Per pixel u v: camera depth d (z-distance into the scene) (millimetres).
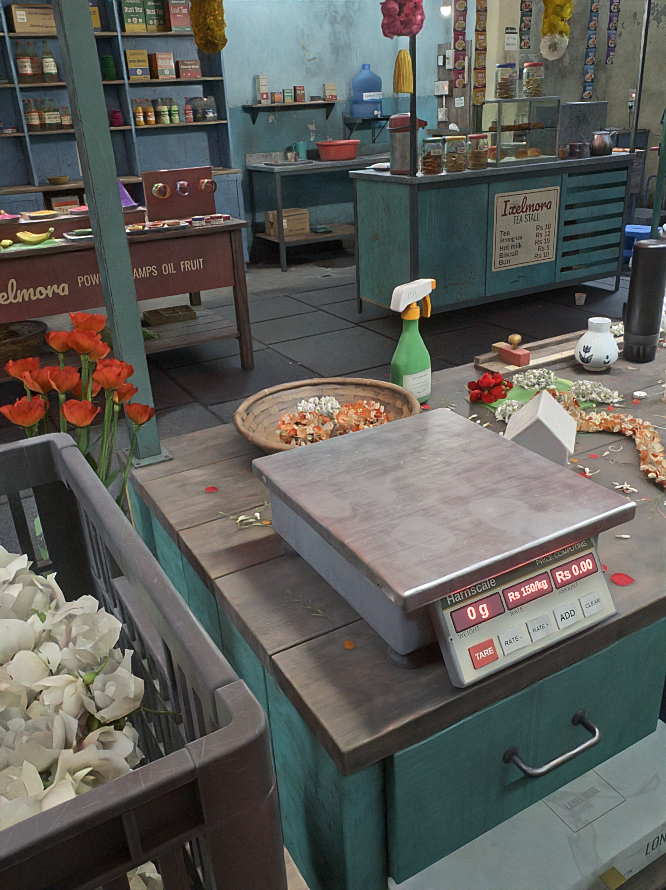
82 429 734
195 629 345
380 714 711
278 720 908
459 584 700
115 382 744
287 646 807
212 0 1112
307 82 6247
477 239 4343
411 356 1373
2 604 471
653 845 1202
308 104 6315
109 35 5230
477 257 4388
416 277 4217
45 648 437
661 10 7085
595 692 853
